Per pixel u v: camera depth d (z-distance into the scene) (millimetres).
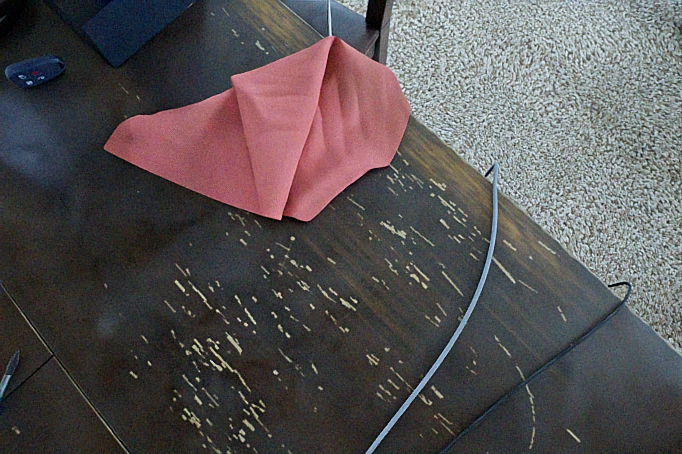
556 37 1600
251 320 461
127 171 507
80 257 481
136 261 479
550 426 429
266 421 435
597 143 1487
